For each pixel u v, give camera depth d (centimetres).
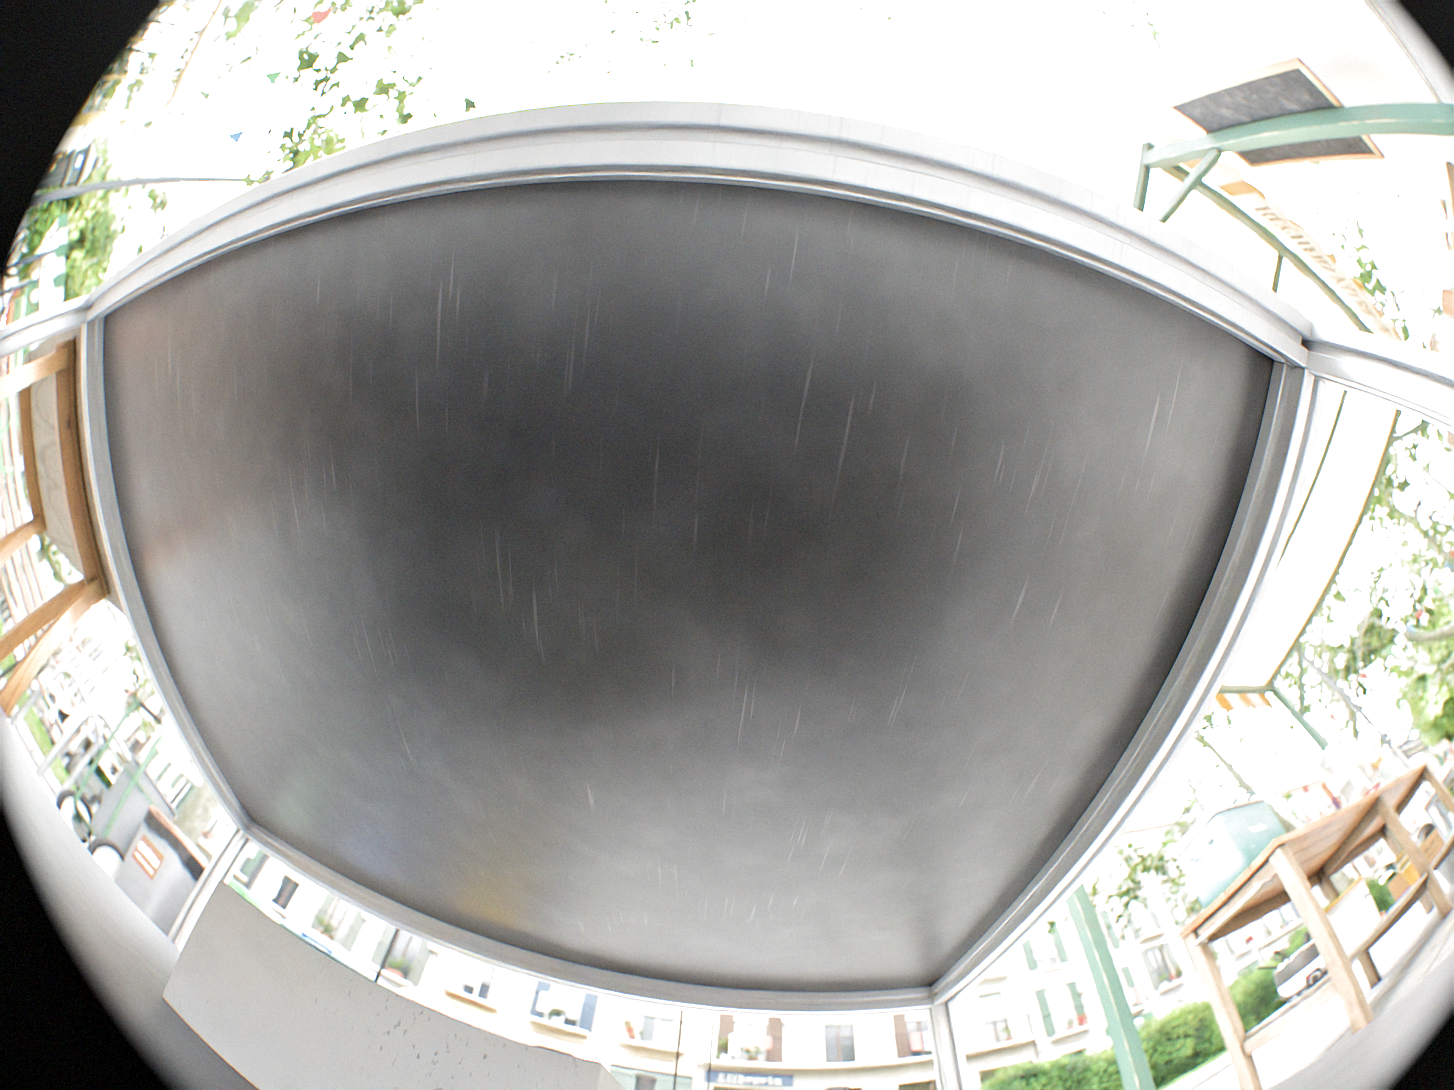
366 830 62.3
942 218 31.2
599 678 46.7
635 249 32.8
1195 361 34.8
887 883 60.6
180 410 34.2
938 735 49.4
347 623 45.2
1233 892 92.1
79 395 29.8
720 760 50.5
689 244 32.7
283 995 14.7
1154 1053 194.9
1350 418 175.1
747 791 52.4
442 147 25.2
